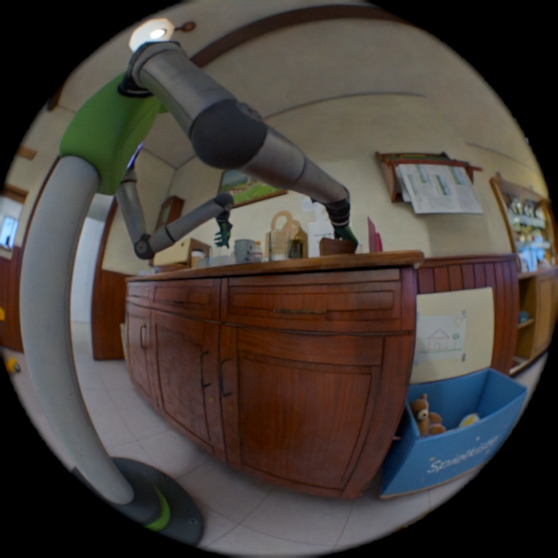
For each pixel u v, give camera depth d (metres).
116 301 1.390
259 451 0.367
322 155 1.034
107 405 0.530
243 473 0.400
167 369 0.619
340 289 0.378
